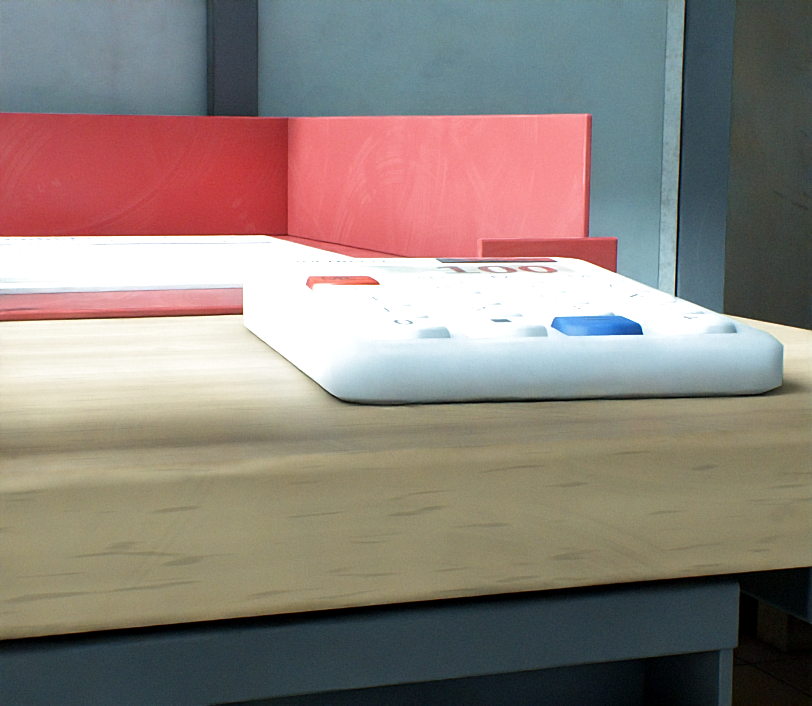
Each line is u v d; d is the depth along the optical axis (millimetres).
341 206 816
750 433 336
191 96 900
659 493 329
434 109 948
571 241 574
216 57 884
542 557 322
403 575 312
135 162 857
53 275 581
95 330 490
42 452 305
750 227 3692
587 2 973
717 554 335
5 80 866
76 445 312
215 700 311
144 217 862
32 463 295
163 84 894
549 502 321
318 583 307
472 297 413
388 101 938
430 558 314
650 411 358
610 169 991
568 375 368
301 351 398
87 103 881
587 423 342
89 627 293
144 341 466
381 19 931
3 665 297
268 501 302
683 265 1015
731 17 1006
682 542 332
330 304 412
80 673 302
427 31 941
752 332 388
